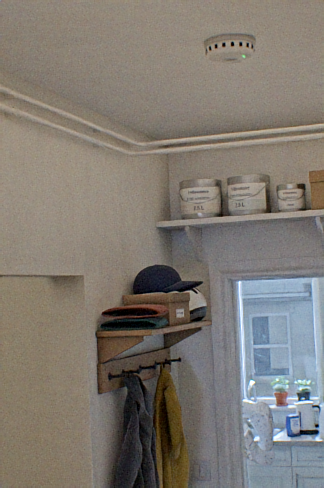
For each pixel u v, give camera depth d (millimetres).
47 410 3064
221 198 3653
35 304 3091
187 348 3789
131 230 3371
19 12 1992
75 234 2884
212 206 3600
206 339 3764
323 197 3428
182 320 3289
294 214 3450
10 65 2440
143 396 3151
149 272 3243
